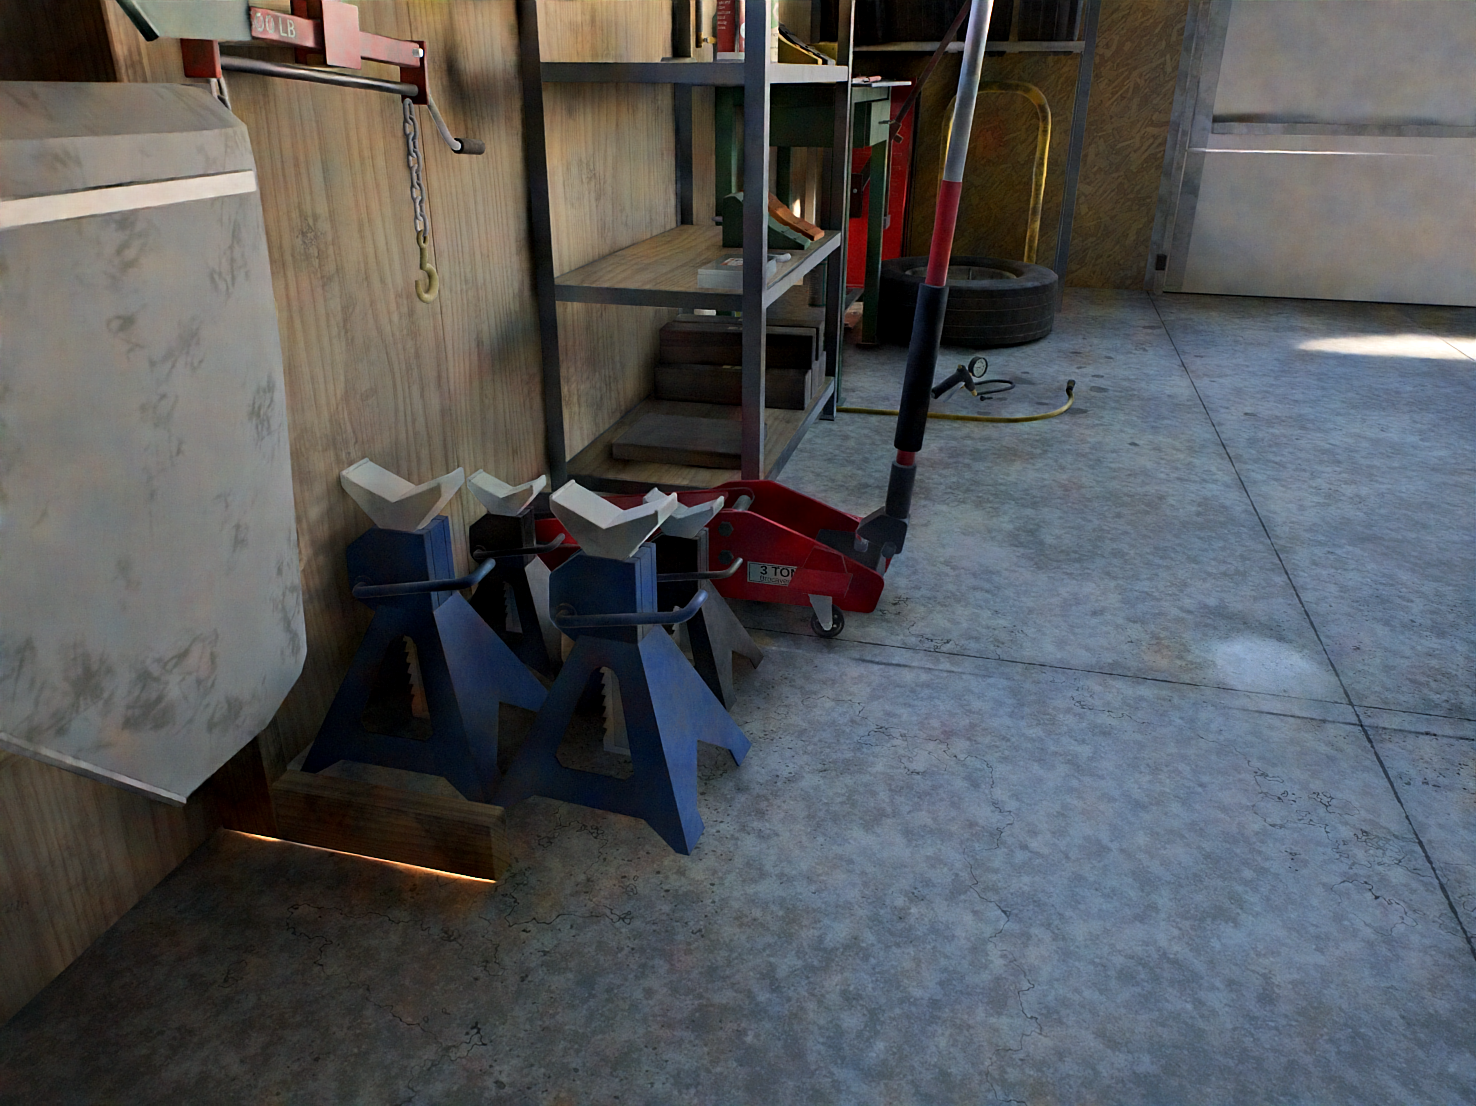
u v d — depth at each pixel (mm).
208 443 929
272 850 1354
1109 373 3535
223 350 929
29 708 796
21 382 736
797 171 4413
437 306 1773
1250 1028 1107
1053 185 4813
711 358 2767
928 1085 1043
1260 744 1577
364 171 1538
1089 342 3944
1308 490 2545
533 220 2068
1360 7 4229
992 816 1422
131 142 804
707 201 3212
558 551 2005
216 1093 1032
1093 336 4035
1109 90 4608
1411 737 1596
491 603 1894
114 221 793
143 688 910
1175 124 4593
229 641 1012
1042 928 1235
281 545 1104
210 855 1344
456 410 1872
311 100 1409
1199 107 4503
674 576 1629
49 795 1123
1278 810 1436
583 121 2265
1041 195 4300
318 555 1531
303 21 1202
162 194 827
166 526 897
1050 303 3908
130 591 871
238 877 1308
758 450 2140
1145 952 1202
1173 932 1231
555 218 2182
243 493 992
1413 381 3459
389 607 1459
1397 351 3835
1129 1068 1062
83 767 858
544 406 2230
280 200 1371
